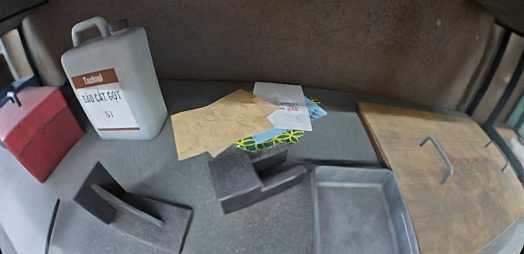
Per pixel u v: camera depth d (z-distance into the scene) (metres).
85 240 0.159
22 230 0.106
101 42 0.199
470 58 0.390
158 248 0.185
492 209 0.151
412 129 0.360
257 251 0.199
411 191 0.230
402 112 0.417
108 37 0.214
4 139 0.110
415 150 0.304
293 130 0.384
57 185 0.213
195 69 0.580
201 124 0.386
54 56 0.527
